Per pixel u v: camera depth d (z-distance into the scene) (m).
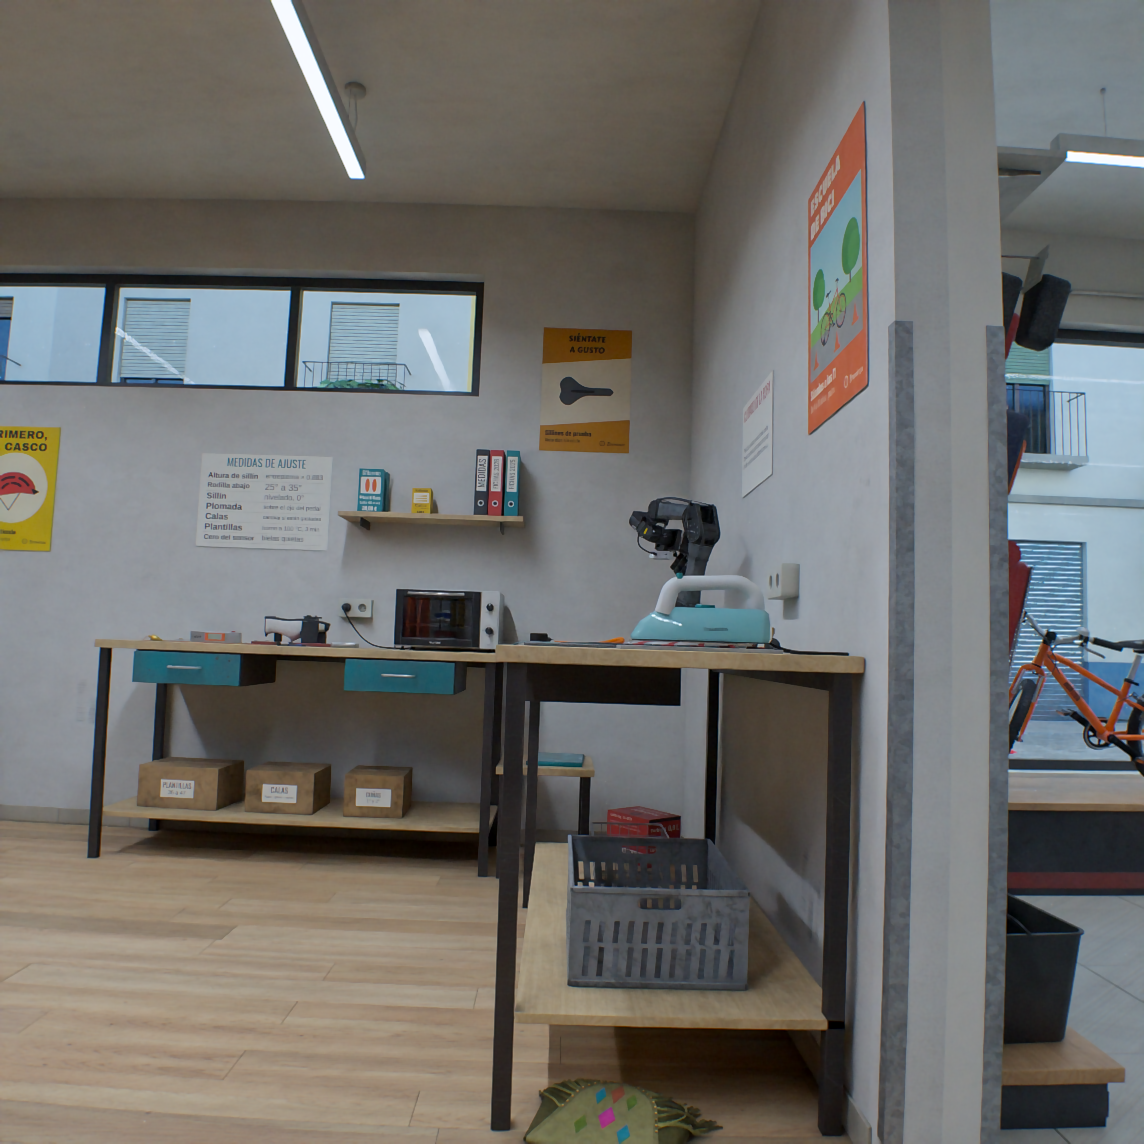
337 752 4.080
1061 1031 1.773
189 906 2.905
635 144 3.728
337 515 4.171
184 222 4.284
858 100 1.824
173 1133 1.552
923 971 1.500
